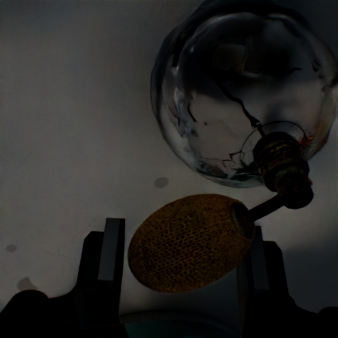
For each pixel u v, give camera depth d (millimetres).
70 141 326
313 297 434
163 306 411
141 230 273
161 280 269
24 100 308
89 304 242
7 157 325
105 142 331
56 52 297
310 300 435
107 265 260
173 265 263
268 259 274
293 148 260
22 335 230
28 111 312
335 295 437
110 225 279
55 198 345
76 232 362
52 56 298
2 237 354
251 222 262
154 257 266
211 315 424
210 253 258
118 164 340
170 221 265
